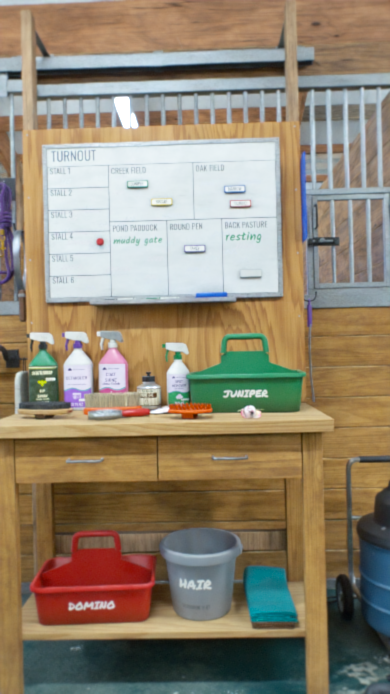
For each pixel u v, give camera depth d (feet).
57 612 5.689
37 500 6.708
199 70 7.937
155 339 6.794
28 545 7.770
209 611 5.721
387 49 7.878
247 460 5.399
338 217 11.682
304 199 6.586
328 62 7.896
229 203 6.737
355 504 7.891
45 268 6.776
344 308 7.899
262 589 6.049
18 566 5.502
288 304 6.759
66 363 6.534
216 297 6.536
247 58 7.686
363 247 9.896
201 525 7.943
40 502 6.707
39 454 5.444
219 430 5.307
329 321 7.903
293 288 6.758
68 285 6.780
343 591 6.816
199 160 6.746
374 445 7.886
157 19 8.027
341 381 7.898
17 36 8.072
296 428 5.291
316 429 5.286
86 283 6.775
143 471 5.421
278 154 6.715
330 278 12.561
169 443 5.416
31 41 6.901
